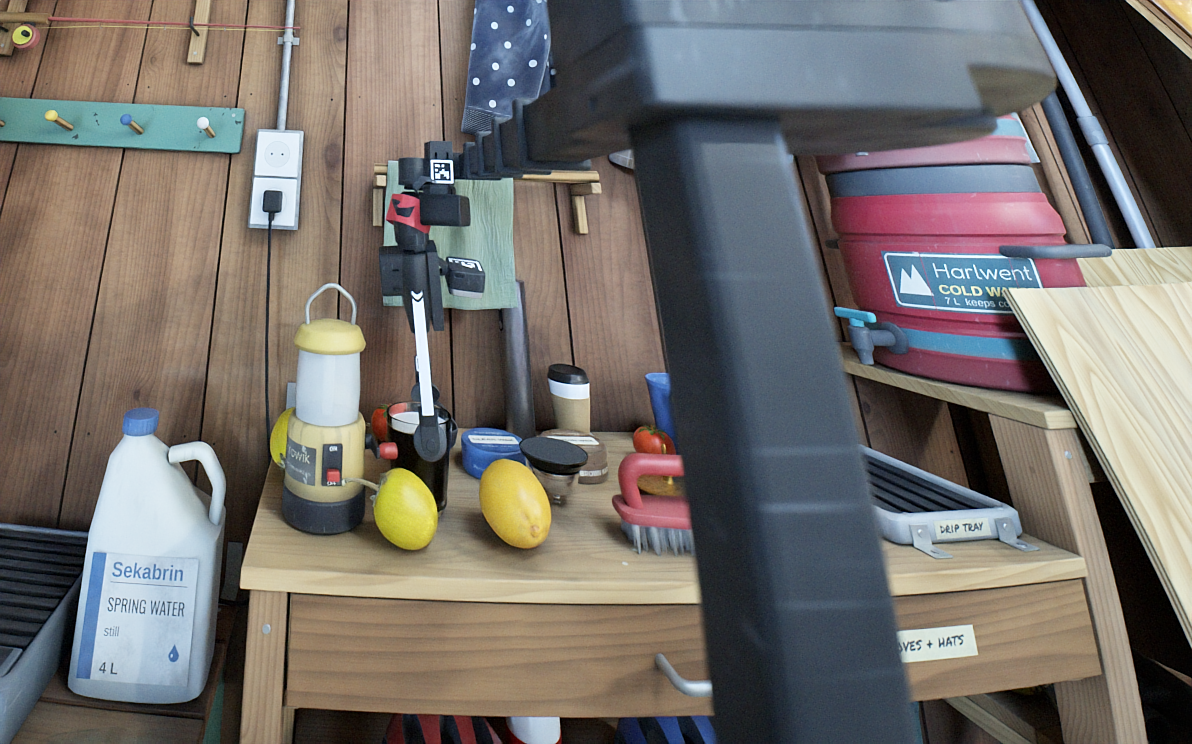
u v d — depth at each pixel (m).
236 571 0.764
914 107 0.149
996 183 0.656
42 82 1.087
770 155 0.161
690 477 0.150
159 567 0.595
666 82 0.155
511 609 0.467
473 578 0.475
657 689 0.440
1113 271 0.791
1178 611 0.395
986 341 0.604
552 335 0.892
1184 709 0.439
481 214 0.892
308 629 0.464
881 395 0.841
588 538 0.540
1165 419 0.488
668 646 0.452
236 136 1.019
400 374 0.872
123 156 1.030
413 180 0.683
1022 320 0.564
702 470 0.145
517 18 1.022
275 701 0.441
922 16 0.160
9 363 0.881
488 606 0.469
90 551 0.605
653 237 0.178
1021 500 0.519
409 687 0.445
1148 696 0.460
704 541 0.142
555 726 0.591
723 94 0.153
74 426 0.847
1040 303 0.569
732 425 0.136
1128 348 0.533
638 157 0.190
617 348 0.882
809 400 0.134
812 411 0.133
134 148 1.026
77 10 1.153
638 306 0.907
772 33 0.160
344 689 0.445
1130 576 0.714
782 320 0.143
